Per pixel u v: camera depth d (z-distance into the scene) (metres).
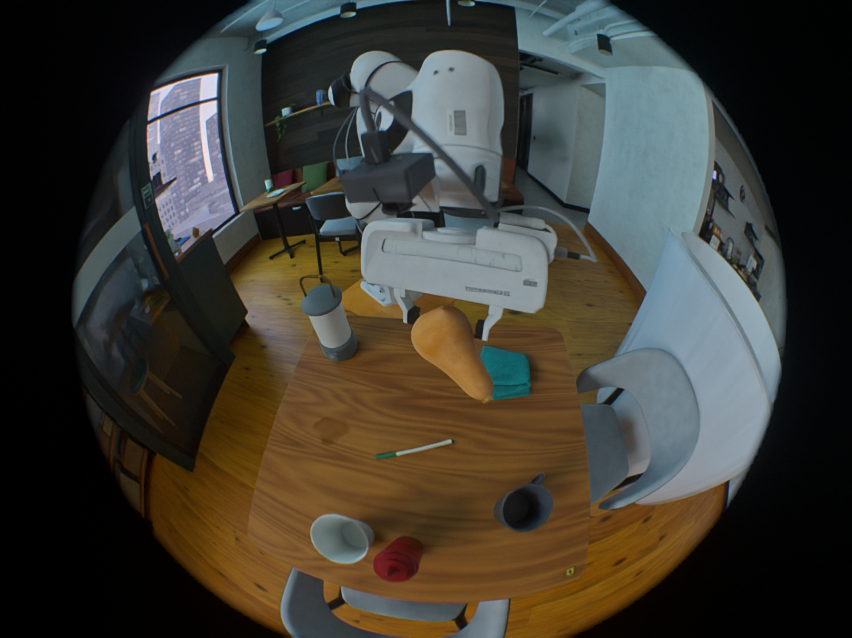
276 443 0.397
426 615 0.210
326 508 0.311
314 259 2.326
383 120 0.207
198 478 0.660
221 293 1.291
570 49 1.076
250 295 1.943
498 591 0.172
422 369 0.555
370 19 1.057
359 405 0.486
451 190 0.146
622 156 1.689
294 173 2.643
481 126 0.162
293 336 1.585
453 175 0.140
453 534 0.286
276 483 0.328
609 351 1.429
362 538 0.270
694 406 0.321
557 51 1.183
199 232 1.042
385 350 0.594
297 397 0.488
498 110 0.159
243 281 2.127
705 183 0.611
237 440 0.964
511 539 0.265
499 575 0.204
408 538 0.262
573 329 1.600
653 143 1.081
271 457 0.370
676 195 1.037
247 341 1.533
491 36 1.245
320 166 2.522
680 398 0.390
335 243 2.549
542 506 0.268
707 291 0.345
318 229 2.737
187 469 0.629
